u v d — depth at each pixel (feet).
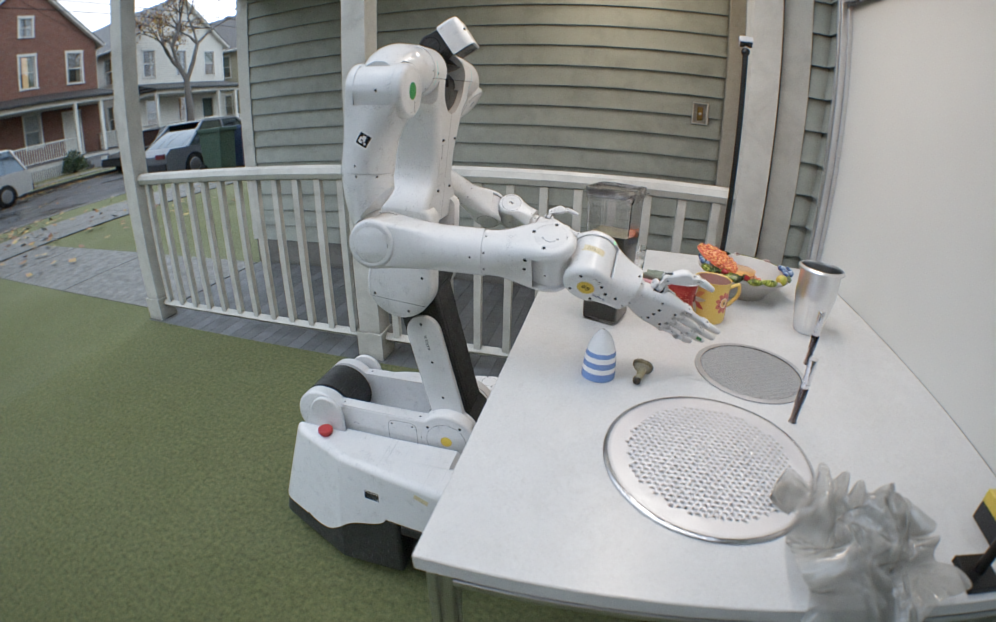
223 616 3.387
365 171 2.501
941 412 2.229
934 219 2.517
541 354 2.999
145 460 5.098
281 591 3.727
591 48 8.409
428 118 2.964
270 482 5.017
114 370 6.984
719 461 2.028
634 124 8.771
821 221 4.398
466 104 3.698
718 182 8.670
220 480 4.959
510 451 2.158
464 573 1.574
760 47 4.572
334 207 11.176
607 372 2.670
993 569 1.143
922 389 2.482
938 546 1.377
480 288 6.884
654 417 2.360
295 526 4.463
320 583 3.860
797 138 4.995
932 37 2.274
